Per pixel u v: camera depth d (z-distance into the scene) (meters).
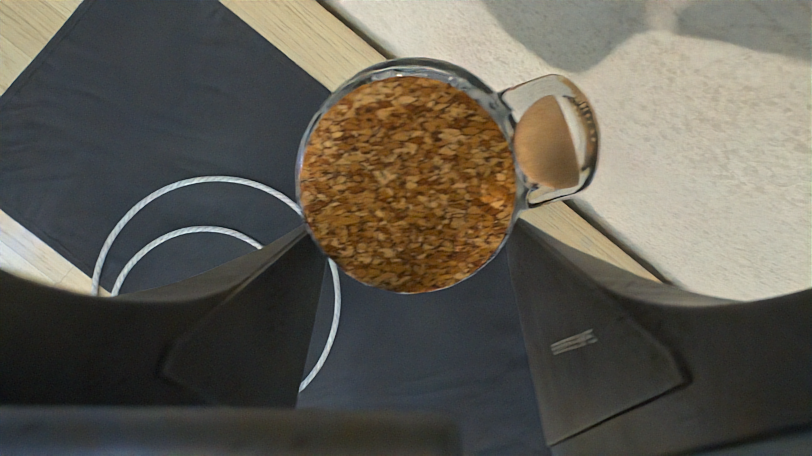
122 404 0.053
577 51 0.198
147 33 0.334
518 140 0.101
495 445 0.341
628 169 0.256
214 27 0.336
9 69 0.331
